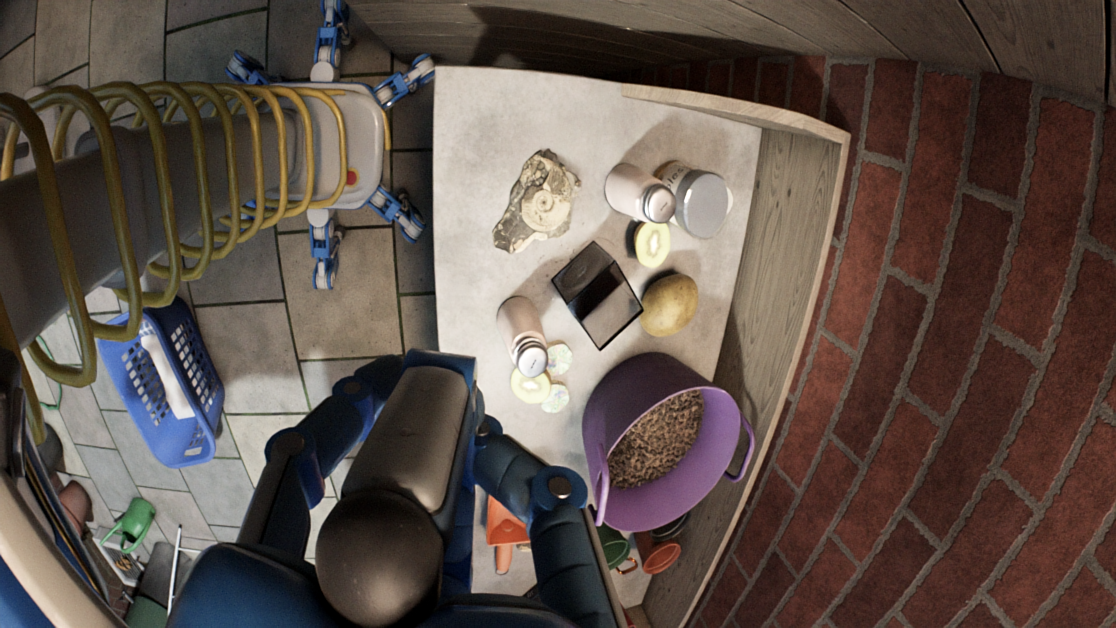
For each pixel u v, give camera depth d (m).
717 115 0.493
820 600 0.448
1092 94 0.102
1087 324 0.141
